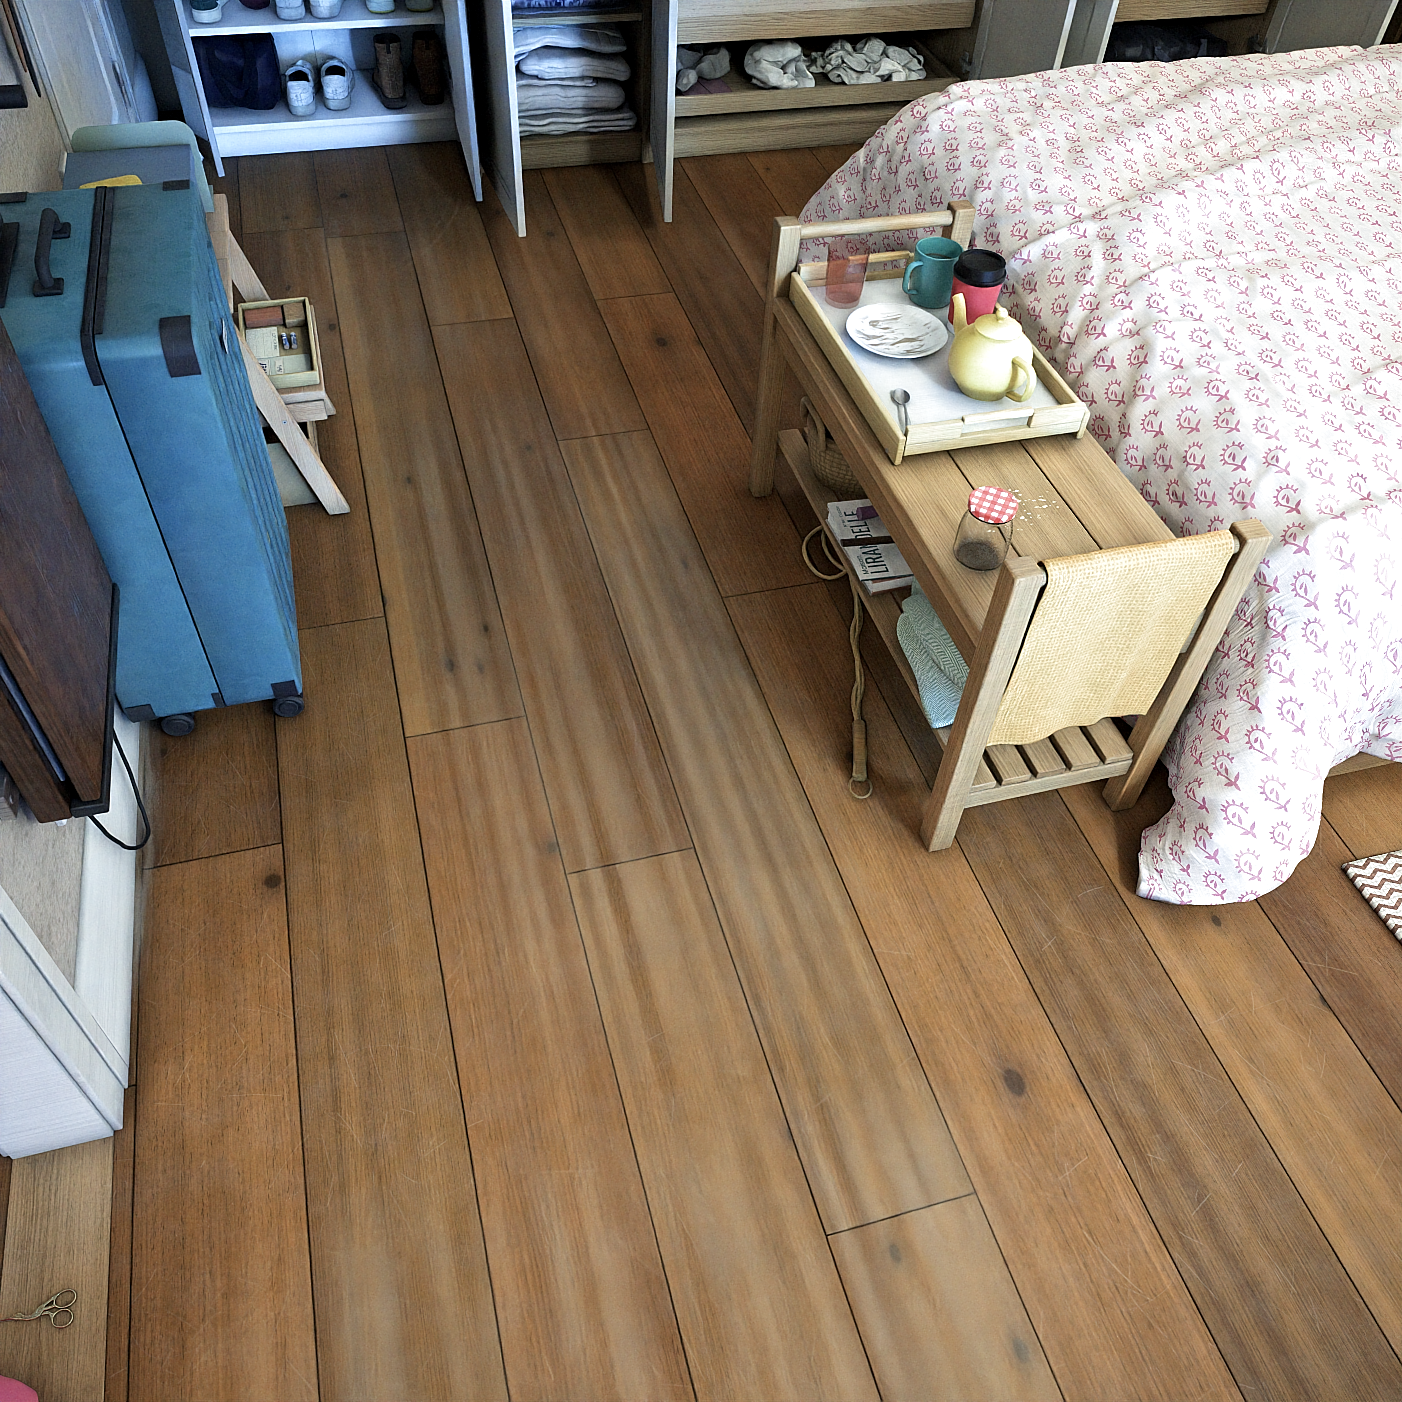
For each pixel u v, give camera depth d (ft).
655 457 8.365
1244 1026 5.631
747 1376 4.553
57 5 8.195
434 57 11.120
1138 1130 5.269
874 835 6.274
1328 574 5.451
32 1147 4.938
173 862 5.969
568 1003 5.553
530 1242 4.841
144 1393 4.425
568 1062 5.361
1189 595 5.232
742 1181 5.043
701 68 11.573
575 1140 5.127
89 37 9.170
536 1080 5.298
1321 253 6.897
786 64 11.708
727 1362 4.582
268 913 5.800
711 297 9.844
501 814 6.256
